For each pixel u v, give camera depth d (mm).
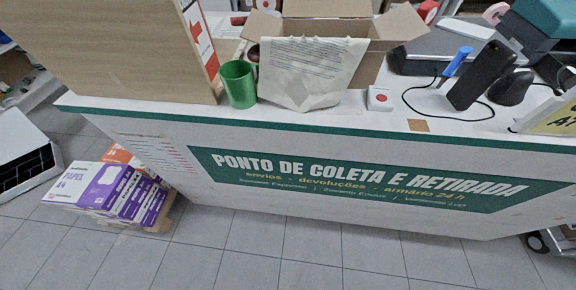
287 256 1088
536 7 542
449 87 535
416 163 578
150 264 1086
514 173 554
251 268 1060
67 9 362
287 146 596
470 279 1002
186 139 642
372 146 540
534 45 539
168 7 335
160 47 400
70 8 360
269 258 1085
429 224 1001
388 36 477
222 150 661
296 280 1022
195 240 1151
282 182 809
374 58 466
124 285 1032
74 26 388
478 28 576
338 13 564
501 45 380
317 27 583
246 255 1097
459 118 461
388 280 1010
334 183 751
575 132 413
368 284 1003
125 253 1122
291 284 1013
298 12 574
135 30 378
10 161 1445
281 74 437
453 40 555
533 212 735
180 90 492
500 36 560
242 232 1169
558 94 445
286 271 1047
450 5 1612
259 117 490
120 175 899
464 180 611
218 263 1078
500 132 440
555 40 509
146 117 536
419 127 455
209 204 1254
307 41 375
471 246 1089
